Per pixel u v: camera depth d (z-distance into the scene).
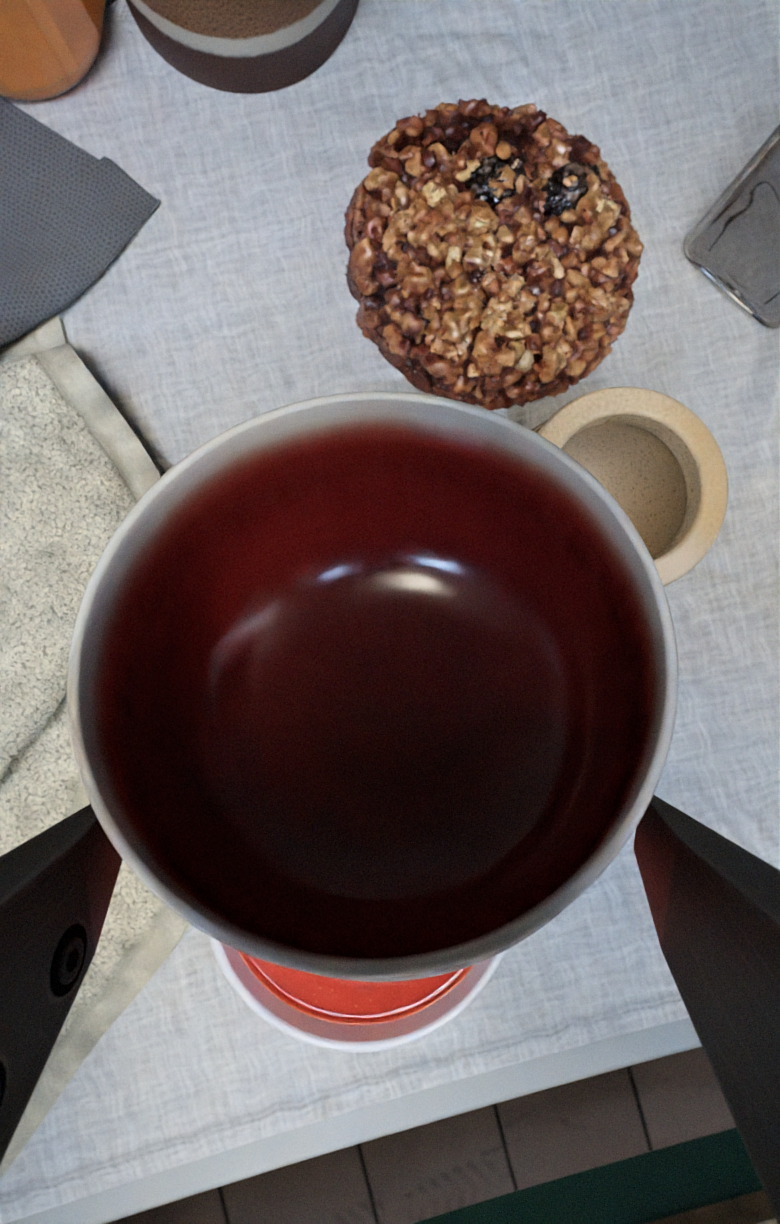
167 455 0.300
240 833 0.139
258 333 0.302
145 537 0.119
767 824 0.306
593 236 0.281
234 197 0.302
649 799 0.099
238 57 0.282
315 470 0.138
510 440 0.120
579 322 0.285
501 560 0.152
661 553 0.227
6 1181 0.297
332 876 0.138
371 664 0.155
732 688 0.306
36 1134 0.297
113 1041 0.298
